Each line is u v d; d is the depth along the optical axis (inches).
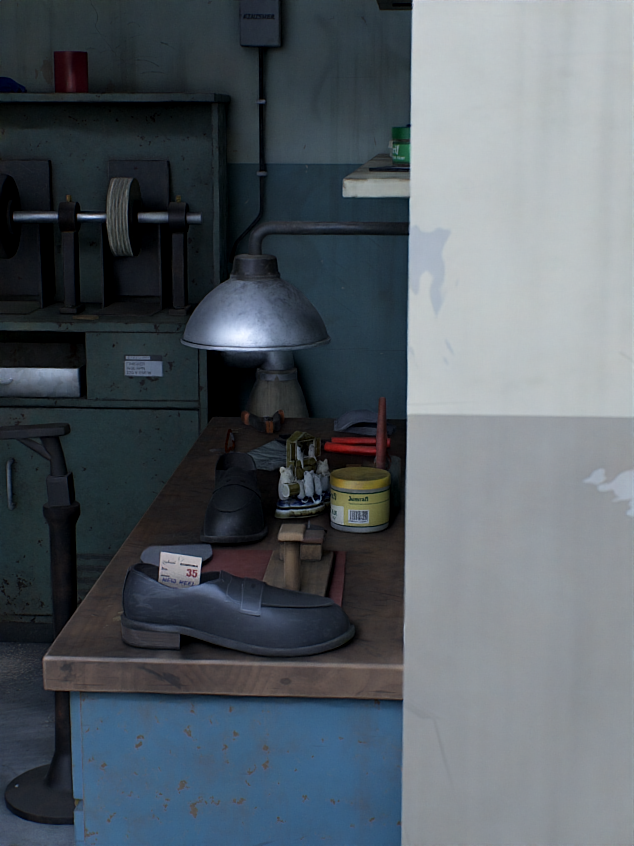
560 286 20.17
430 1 19.54
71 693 72.30
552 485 20.72
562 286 20.17
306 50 147.01
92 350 135.06
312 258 151.07
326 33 146.55
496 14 19.52
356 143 148.48
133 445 136.57
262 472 107.34
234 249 149.76
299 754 71.18
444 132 19.87
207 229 147.12
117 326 134.46
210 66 147.96
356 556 86.54
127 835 72.65
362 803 71.46
